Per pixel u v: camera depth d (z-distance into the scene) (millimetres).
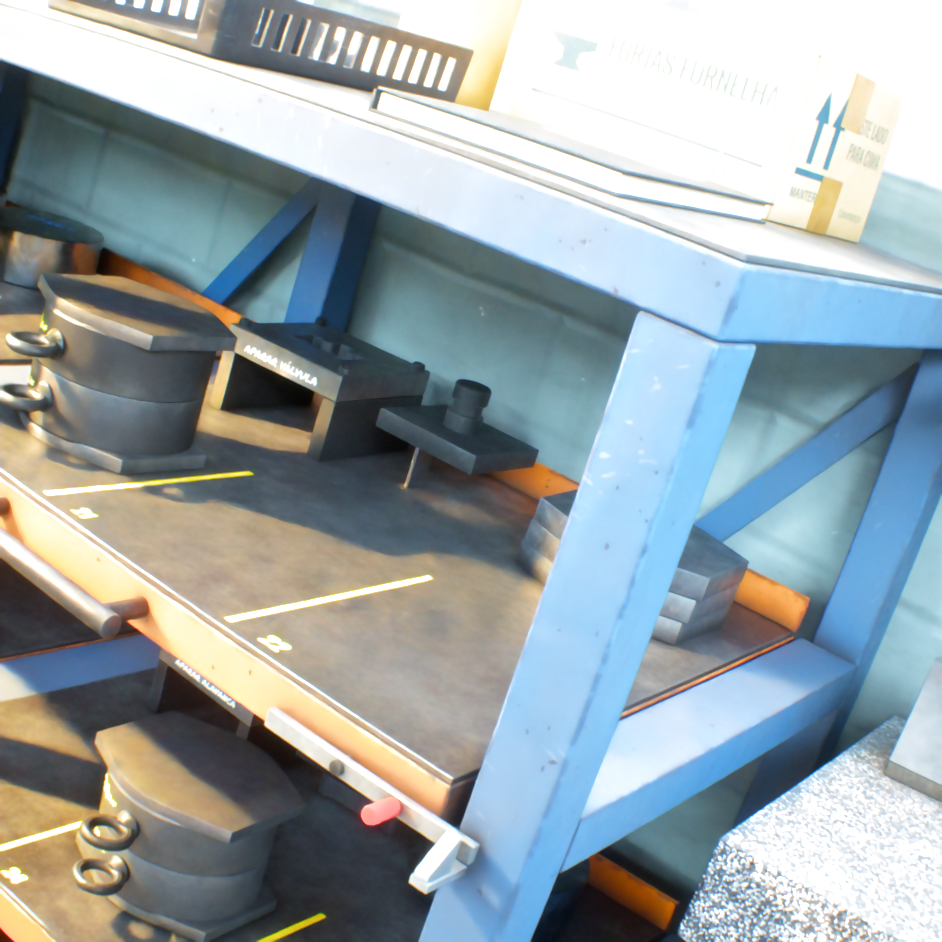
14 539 1158
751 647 1406
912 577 1504
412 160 957
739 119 1248
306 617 1158
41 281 1383
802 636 1583
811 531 1569
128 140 2160
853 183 1349
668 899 1591
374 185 977
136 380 1321
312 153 1007
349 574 1274
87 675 1768
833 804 1204
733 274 830
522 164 950
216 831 1288
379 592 1256
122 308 1352
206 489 1365
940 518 1482
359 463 1589
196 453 1408
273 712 1046
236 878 1342
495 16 1560
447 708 1079
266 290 2009
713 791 1658
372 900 1490
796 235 1181
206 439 1506
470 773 995
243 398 1645
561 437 1748
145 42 1108
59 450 1339
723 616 1426
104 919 1309
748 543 1615
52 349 1293
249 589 1175
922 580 1497
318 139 1004
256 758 1428
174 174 2104
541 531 1408
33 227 1894
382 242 1885
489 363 1801
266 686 1069
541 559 1404
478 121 974
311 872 1506
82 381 1317
